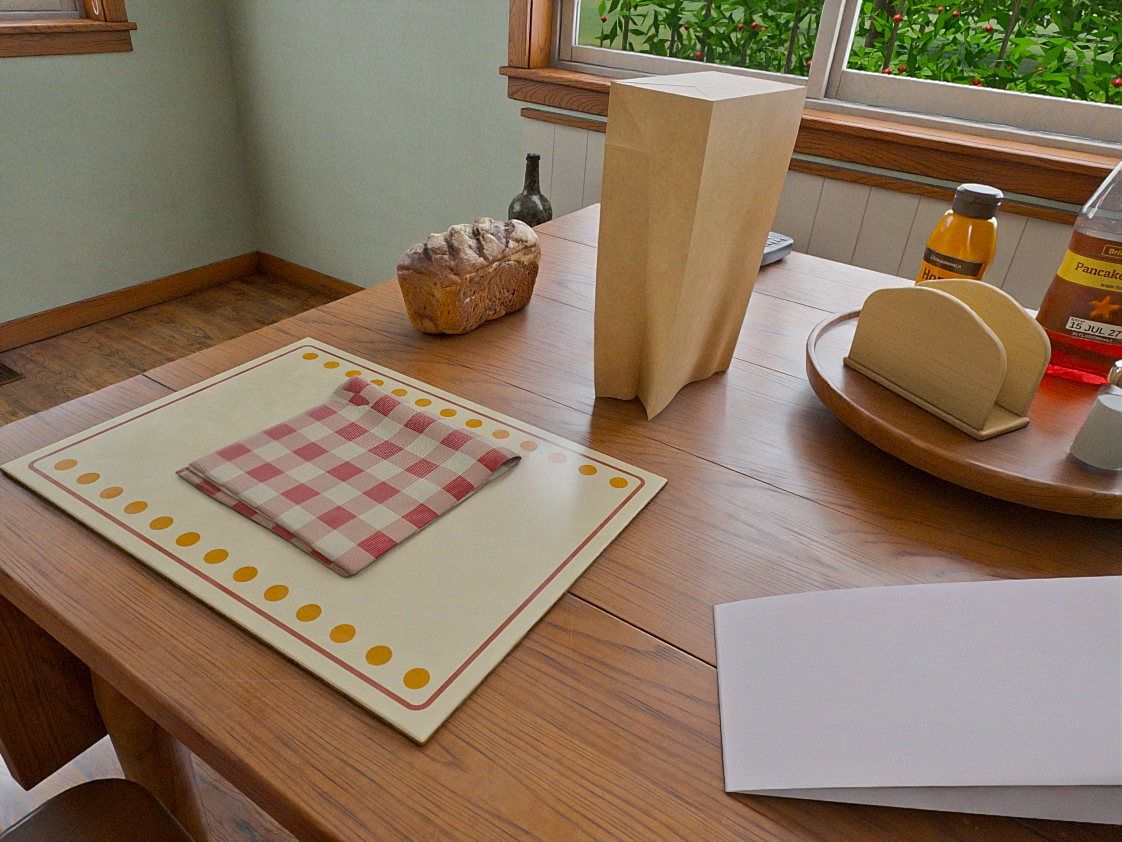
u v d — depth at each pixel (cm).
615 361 70.2
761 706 42.3
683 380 73.6
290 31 237.8
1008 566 55.3
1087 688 39.6
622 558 53.1
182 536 51.2
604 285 67.0
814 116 165.1
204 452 59.5
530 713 41.8
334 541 51.0
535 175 192.6
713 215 60.7
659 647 46.5
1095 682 39.8
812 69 171.6
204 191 264.6
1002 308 64.0
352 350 76.9
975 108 160.8
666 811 37.6
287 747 39.1
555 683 43.7
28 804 113.1
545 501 57.2
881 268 168.8
